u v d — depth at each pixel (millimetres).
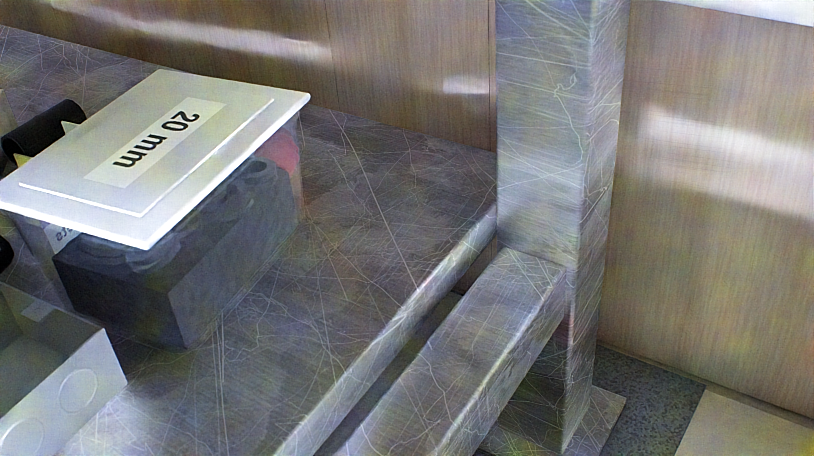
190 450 323
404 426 357
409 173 471
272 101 387
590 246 443
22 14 835
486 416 387
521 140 404
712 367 574
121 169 346
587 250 440
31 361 368
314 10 597
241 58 675
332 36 602
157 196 327
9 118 535
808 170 451
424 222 433
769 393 557
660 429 555
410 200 450
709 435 550
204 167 345
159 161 349
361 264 409
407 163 480
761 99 444
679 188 507
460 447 368
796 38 415
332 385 346
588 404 560
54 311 346
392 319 376
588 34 351
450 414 360
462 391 370
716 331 553
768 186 471
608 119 404
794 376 537
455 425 356
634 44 469
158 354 368
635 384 588
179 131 368
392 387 375
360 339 367
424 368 383
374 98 614
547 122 390
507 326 401
